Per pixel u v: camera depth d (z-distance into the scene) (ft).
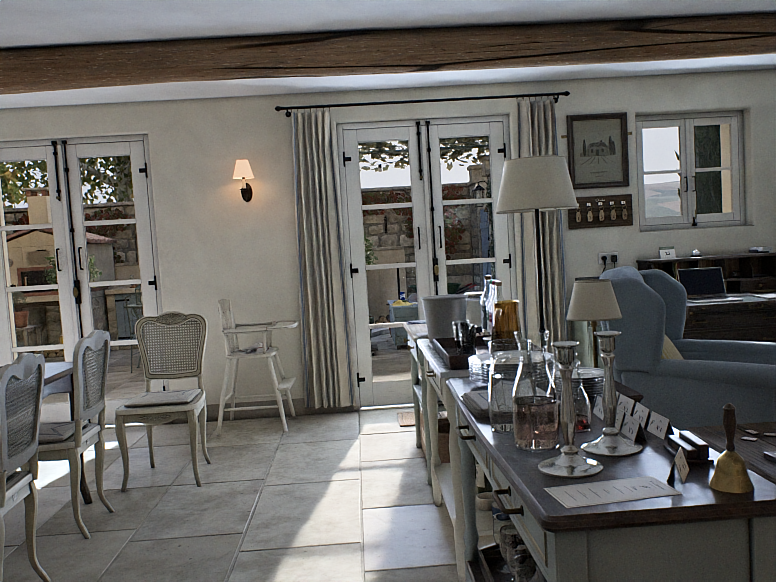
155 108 18.005
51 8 11.127
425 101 17.989
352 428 16.977
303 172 17.928
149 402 13.326
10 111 17.852
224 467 14.458
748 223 19.131
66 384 12.261
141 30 12.449
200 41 13.080
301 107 17.858
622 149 18.531
